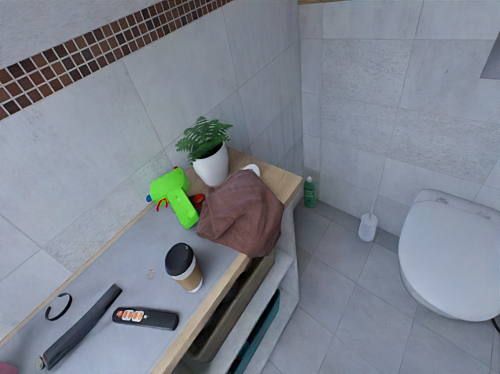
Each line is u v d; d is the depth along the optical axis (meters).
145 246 0.662
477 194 1.035
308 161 1.638
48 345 0.532
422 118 1.015
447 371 1.024
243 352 1.038
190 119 0.813
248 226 0.589
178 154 0.817
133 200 0.735
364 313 1.236
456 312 0.772
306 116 1.433
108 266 0.643
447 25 0.807
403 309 1.209
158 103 0.707
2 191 0.496
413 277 0.866
